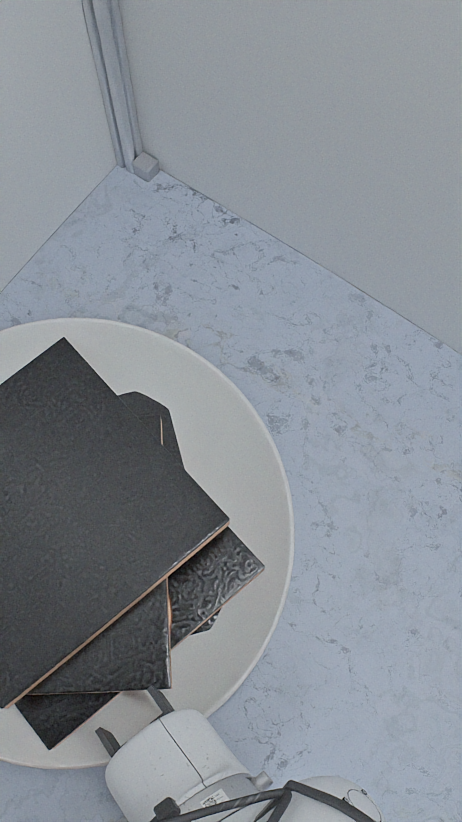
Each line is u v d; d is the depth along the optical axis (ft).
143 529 1.596
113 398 1.740
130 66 1.830
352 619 1.811
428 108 1.335
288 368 2.019
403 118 1.402
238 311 2.073
